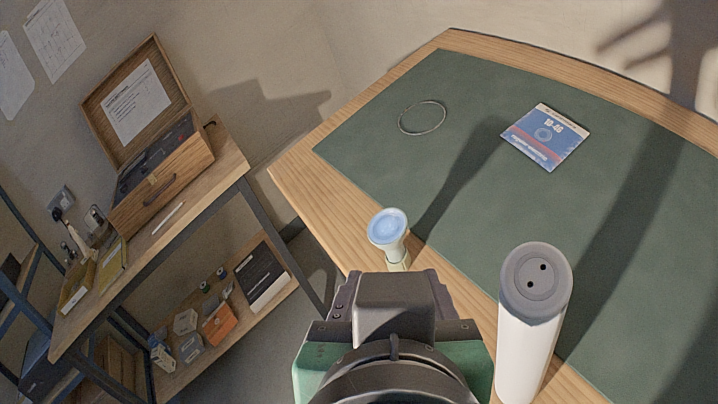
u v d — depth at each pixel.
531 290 0.166
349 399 0.082
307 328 1.477
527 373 0.201
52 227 1.130
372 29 1.189
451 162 0.491
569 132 0.420
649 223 0.282
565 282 0.159
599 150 0.381
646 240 0.274
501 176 0.433
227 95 1.422
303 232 1.905
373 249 0.452
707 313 0.183
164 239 0.909
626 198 0.318
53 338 0.835
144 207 0.975
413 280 0.135
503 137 0.475
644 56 0.394
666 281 0.234
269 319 1.594
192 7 1.186
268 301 1.380
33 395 0.946
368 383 0.084
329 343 0.135
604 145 0.381
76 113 1.058
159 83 1.183
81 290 0.889
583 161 0.384
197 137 0.990
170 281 1.585
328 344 0.134
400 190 0.497
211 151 1.063
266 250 1.556
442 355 0.107
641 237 0.279
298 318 1.533
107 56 1.059
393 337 0.101
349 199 0.537
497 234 0.380
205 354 1.318
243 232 1.727
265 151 1.629
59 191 1.094
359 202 0.523
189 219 0.933
